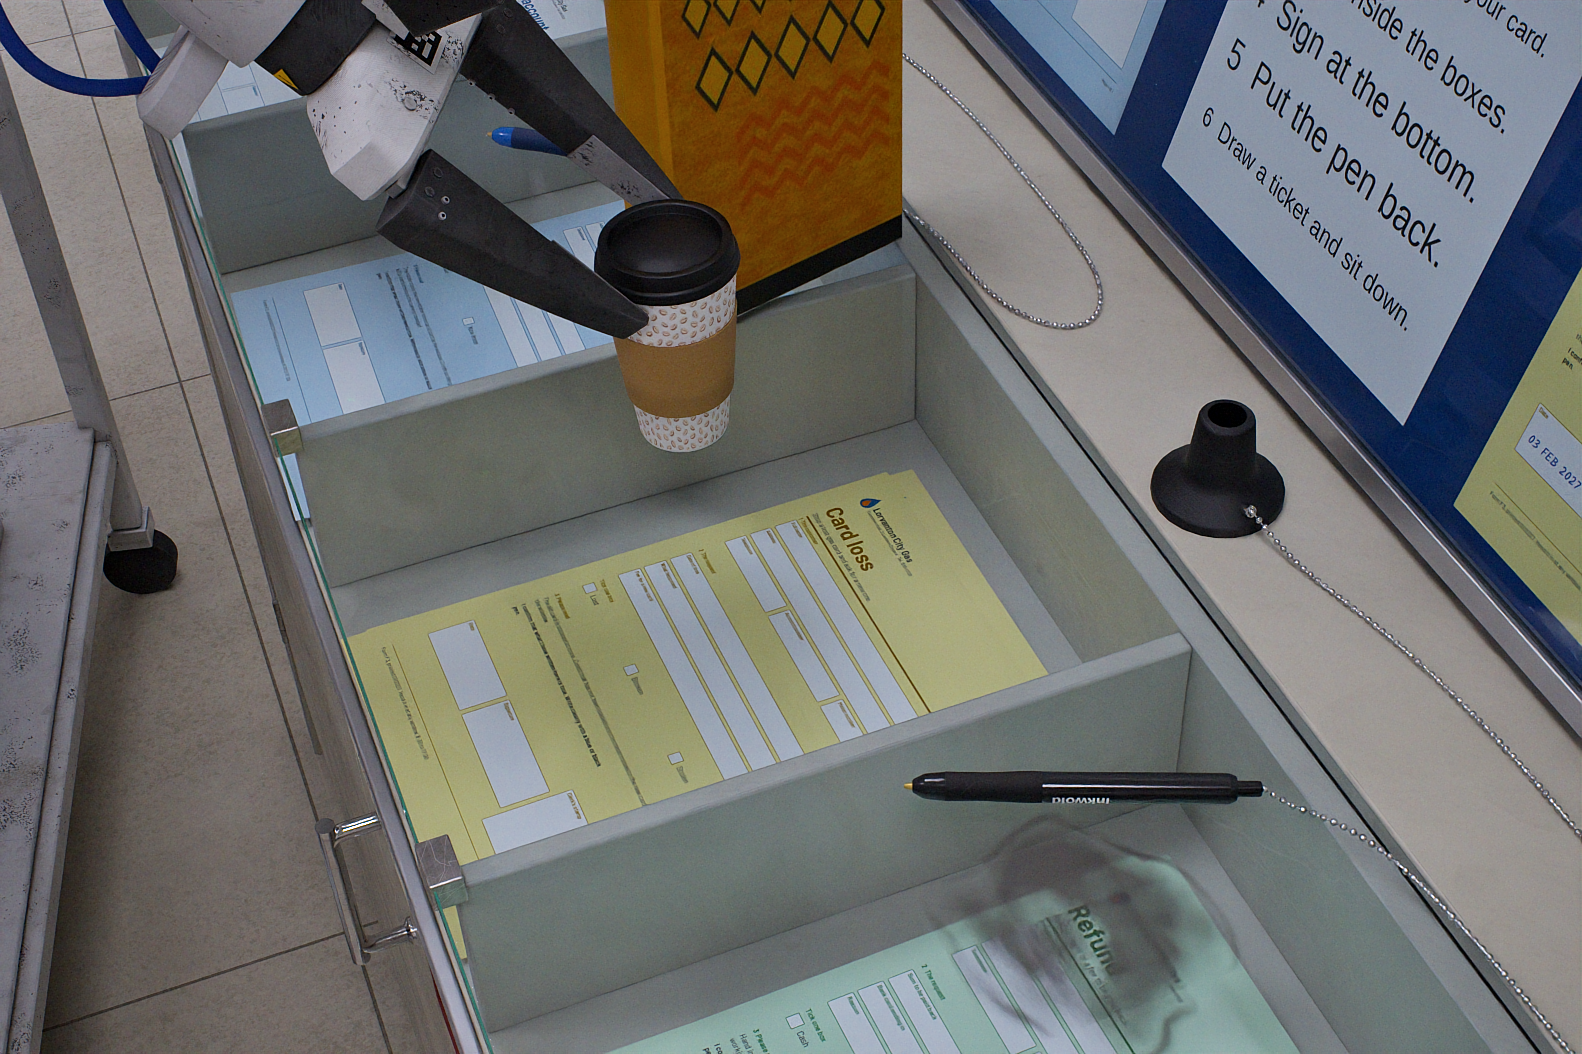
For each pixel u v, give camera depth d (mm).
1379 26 984
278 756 2051
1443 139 952
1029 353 1085
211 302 1319
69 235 2659
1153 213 1131
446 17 856
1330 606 955
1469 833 864
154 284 2583
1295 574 970
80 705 1845
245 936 1904
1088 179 1190
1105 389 1064
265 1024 1838
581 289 942
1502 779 883
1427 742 898
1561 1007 805
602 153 988
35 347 2503
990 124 1231
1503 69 919
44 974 1648
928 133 1226
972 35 1269
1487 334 934
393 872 1226
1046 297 1117
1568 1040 795
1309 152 1029
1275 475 1005
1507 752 891
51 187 2733
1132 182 1155
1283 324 1052
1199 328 1096
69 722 1814
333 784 1874
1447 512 959
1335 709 913
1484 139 930
